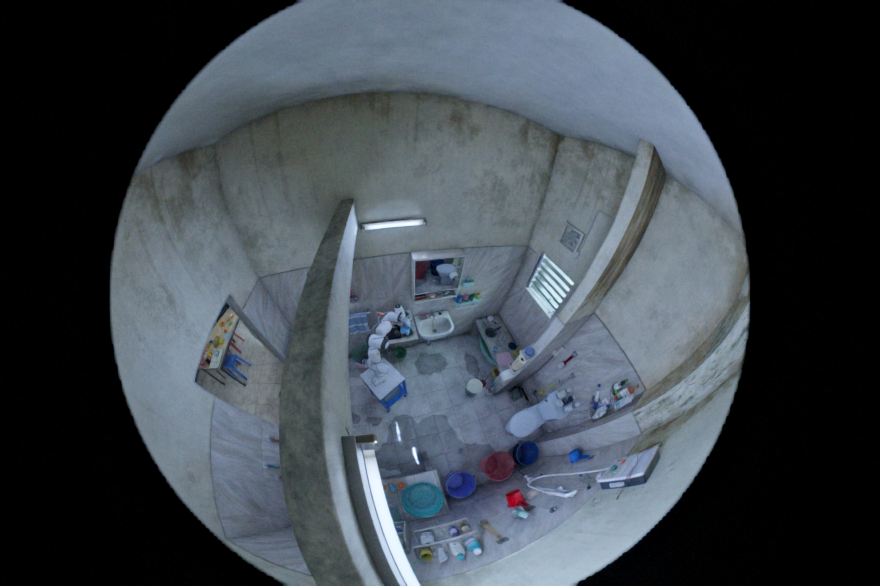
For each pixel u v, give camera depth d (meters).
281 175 0.976
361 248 1.681
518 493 0.796
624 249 0.797
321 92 0.577
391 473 1.682
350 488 0.253
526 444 1.803
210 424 0.438
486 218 1.806
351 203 1.240
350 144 1.022
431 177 1.385
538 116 0.896
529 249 2.205
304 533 0.095
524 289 2.436
